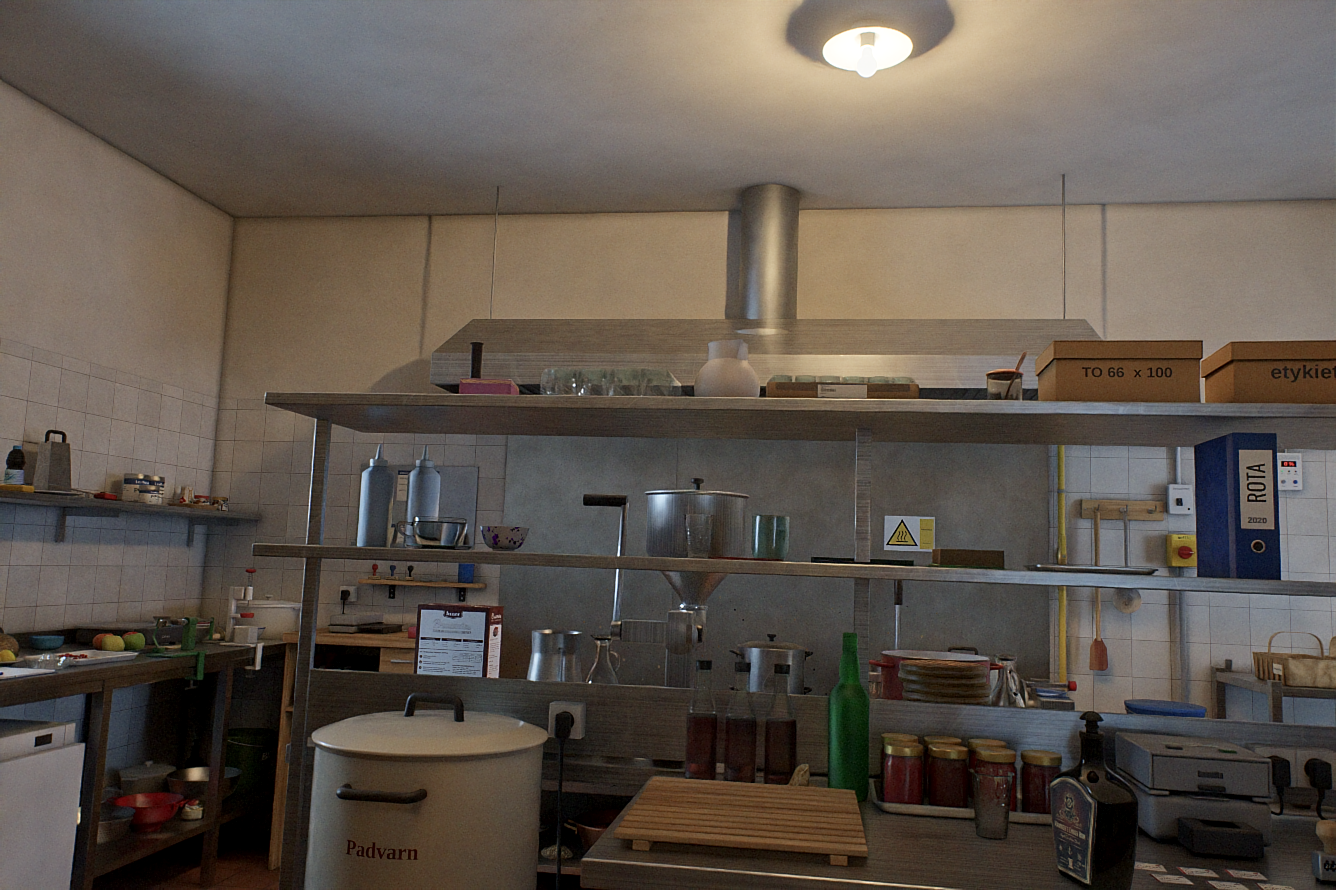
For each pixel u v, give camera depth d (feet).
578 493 15.329
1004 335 12.870
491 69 11.303
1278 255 14.288
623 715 6.845
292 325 16.357
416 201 15.599
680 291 15.485
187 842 15.006
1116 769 6.008
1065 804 4.689
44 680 10.012
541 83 11.587
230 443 16.264
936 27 10.111
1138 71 10.858
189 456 15.658
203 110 12.667
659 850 4.878
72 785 10.693
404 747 5.141
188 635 12.488
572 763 6.923
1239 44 10.264
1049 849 5.175
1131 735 5.936
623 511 8.166
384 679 7.116
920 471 14.632
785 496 14.871
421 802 5.091
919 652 8.212
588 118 12.451
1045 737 6.445
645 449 15.257
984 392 13.329
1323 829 4.810
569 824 14.425
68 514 13.053
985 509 14.440
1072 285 14.647
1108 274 14.592
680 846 4.960
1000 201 14.723
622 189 14.771
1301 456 13.932
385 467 7.758
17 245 12.340
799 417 6.473
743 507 8.495
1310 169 13.263
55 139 12.911
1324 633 13.637
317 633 14.103
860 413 6.218
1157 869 4.898
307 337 16.295
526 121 12.603
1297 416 5.804
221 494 16.184
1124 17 9.833
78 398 13.349
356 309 16.228
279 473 16.082
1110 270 14.594
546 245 15.887
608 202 15.325
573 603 15.145
